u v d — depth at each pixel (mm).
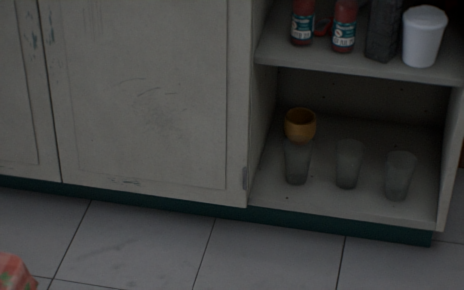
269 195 2333
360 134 2517
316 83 2532
